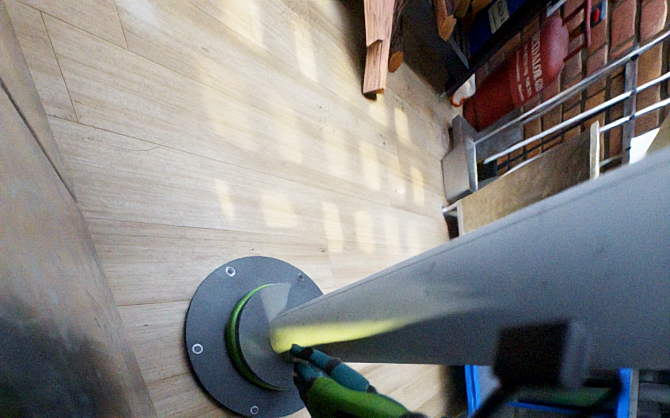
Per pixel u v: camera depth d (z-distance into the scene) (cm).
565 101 143.0
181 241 55.4
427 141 129.9
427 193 131.1
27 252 14.0
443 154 142.8
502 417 158.8
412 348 24.4
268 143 69.1
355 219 93.8
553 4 135.6
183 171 55.4
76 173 44.2
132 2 48.9
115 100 47.5
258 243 67.8
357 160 93.9
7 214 13.1
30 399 9.9
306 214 78.4
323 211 83.1
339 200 88.0
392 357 28.2
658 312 11.4
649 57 118.4
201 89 57.5
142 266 50.9
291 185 74.5
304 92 76.9
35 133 24.7
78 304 20.0
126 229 49.0
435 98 134.8
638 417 83.4
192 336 53.1
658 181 11.1
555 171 103.8
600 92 132.6
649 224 11.0
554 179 104.6
